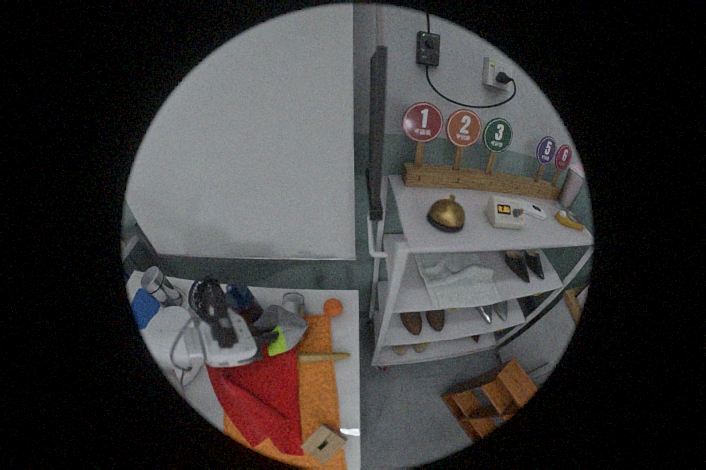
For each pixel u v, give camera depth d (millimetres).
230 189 548
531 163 552
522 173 585
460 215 375
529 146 511
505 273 597
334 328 495
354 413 335
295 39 291
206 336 283
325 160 504
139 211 570
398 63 395
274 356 418
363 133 533
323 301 555
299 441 269
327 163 510
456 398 735
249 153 477
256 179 532
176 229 650
